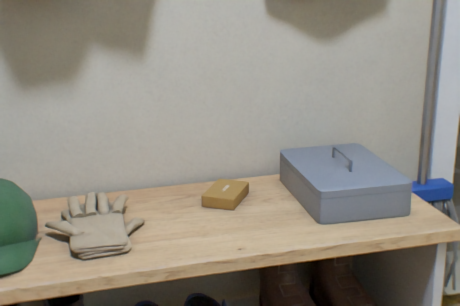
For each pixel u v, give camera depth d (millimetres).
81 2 1262
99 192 1388
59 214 1268
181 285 1506
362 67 1455
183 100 1373
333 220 1207
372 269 1477
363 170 1281
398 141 1536
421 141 1457
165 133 1385
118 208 1212
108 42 1298
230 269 1097
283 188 1380
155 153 1393
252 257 1100
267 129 1442
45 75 1286
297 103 1442
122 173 1388
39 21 1253
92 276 1038
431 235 1180
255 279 1552
